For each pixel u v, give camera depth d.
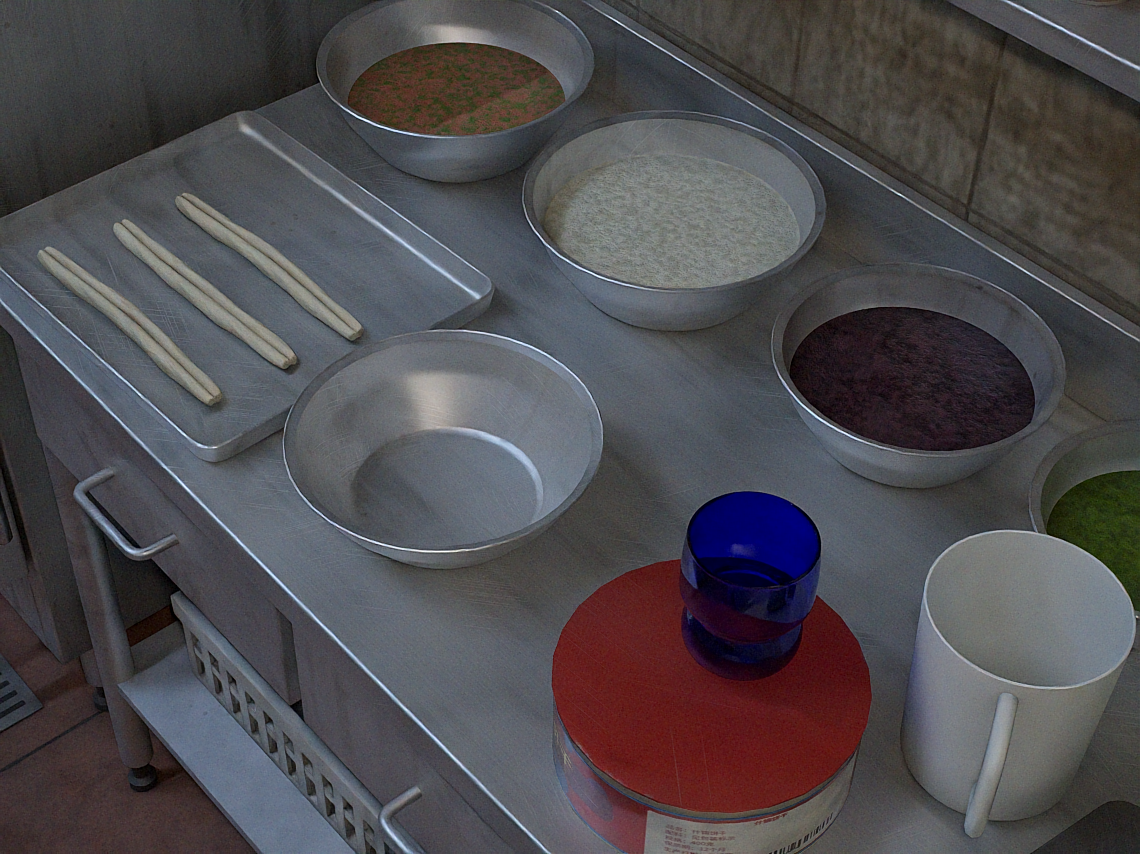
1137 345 1.386
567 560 1.328
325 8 1.788
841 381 1.406
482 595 1.301
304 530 1.344
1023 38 1.009
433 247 1.564
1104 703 1.107
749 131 1.586
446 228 1.612
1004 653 1.224
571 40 1.700
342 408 1.380
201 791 2.127
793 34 1.550
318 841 1.842
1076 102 1.348
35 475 1.866
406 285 1.549
